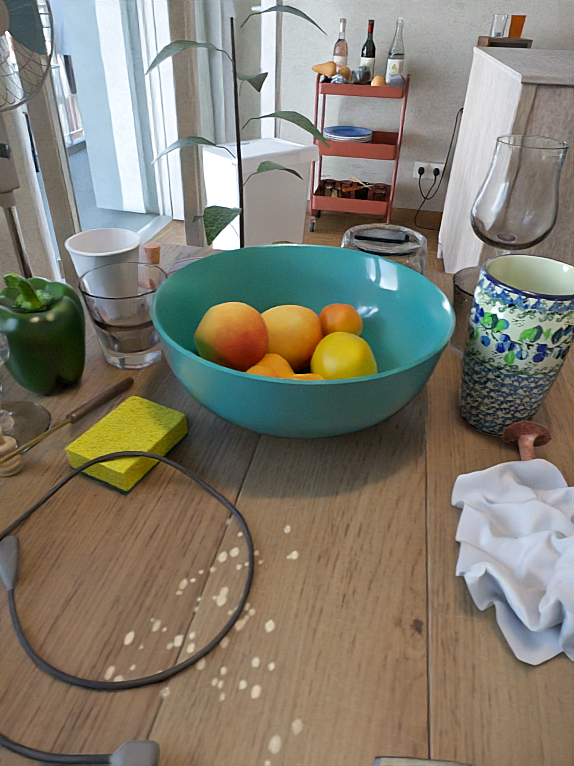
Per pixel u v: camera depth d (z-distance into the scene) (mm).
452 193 2445
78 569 357
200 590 347
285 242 1635
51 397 509
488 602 337
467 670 310
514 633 325
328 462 447
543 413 509
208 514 398
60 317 469
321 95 3004
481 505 406
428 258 2804
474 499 408
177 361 399
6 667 304
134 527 387
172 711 288
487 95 1842
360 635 325
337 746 276
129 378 520
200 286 520
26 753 266
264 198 2187
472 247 1753
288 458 450
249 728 282
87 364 556
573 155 1432
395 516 402
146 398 511
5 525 385
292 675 305
